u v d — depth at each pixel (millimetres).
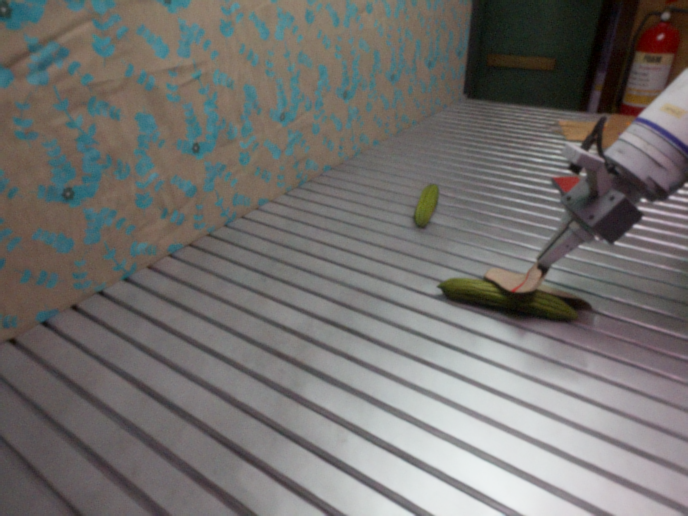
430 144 1351
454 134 1424
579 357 613
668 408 540
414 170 1184
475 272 787
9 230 634
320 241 893
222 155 901
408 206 1008
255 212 1002
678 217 943
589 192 630
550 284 752
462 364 607
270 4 896
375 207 1015
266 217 981
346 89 1169
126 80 708
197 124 835
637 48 1920
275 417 543
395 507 450
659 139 562
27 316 684
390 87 1339
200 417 546
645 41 1875
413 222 945
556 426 523
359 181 1132
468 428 524
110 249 763
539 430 519
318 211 999
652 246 843
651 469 476
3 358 639
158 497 464
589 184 623
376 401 564
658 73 1892
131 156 749
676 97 560
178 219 858
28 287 674
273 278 799
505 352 624
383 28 1229
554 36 3674
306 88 1046
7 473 491
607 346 629
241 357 629
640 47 1901
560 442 506
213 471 487
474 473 477
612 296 722
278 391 593
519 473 482
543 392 565
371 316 704
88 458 518
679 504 446
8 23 570
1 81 580
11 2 567
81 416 552
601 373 588
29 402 588
